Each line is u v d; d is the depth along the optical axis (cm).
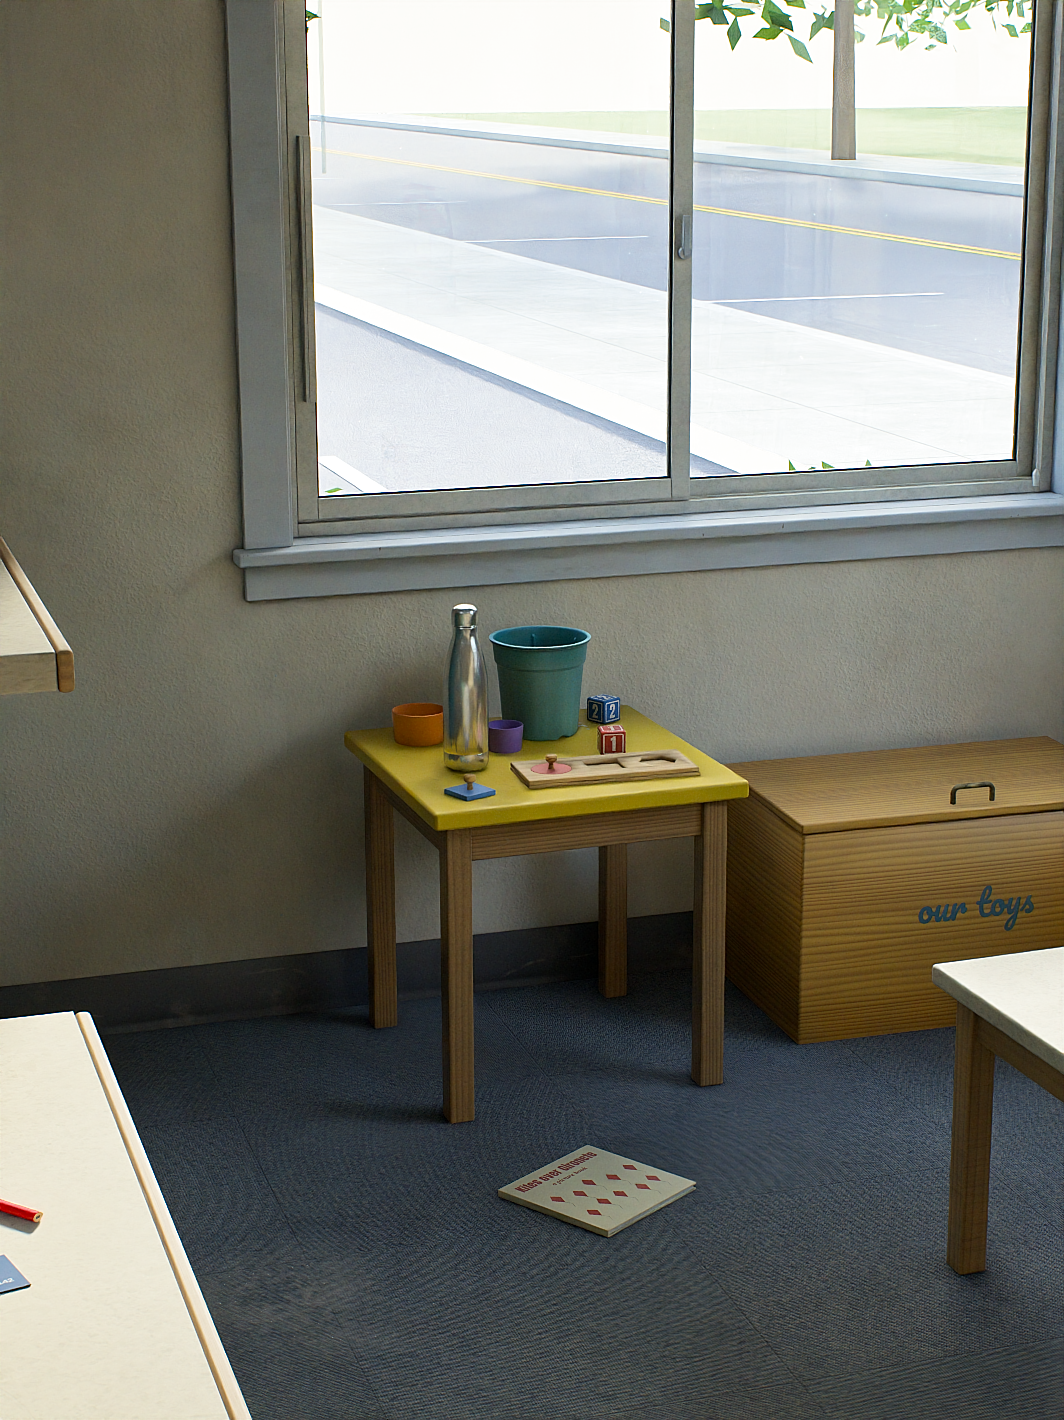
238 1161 370.6
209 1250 343.1
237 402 400.4
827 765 435.8
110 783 409.2
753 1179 363.8
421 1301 328.8
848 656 443.7
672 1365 312.5
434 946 433.0
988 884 415.5
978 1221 333.6
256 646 411.0
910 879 411.1
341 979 429.3
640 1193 357.2
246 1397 305.6
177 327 394.8
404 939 431.4
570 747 402.0
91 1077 212.0
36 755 404.5
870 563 440.6
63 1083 210.8
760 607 436.3
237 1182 363.7
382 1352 316.0
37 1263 179.5
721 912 389.7
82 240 387.2
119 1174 193.6
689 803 380.7
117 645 404.1
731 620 435.3
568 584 424.7
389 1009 420.3
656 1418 300.4
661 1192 357.5
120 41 381.8
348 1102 391.2
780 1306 327.0
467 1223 350.7
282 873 421.8
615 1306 327.3
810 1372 310.7
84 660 403.1
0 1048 218.3
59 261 387.0
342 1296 330.3
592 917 441.0
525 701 403.6
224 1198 358.7
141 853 413.7
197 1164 369.7
